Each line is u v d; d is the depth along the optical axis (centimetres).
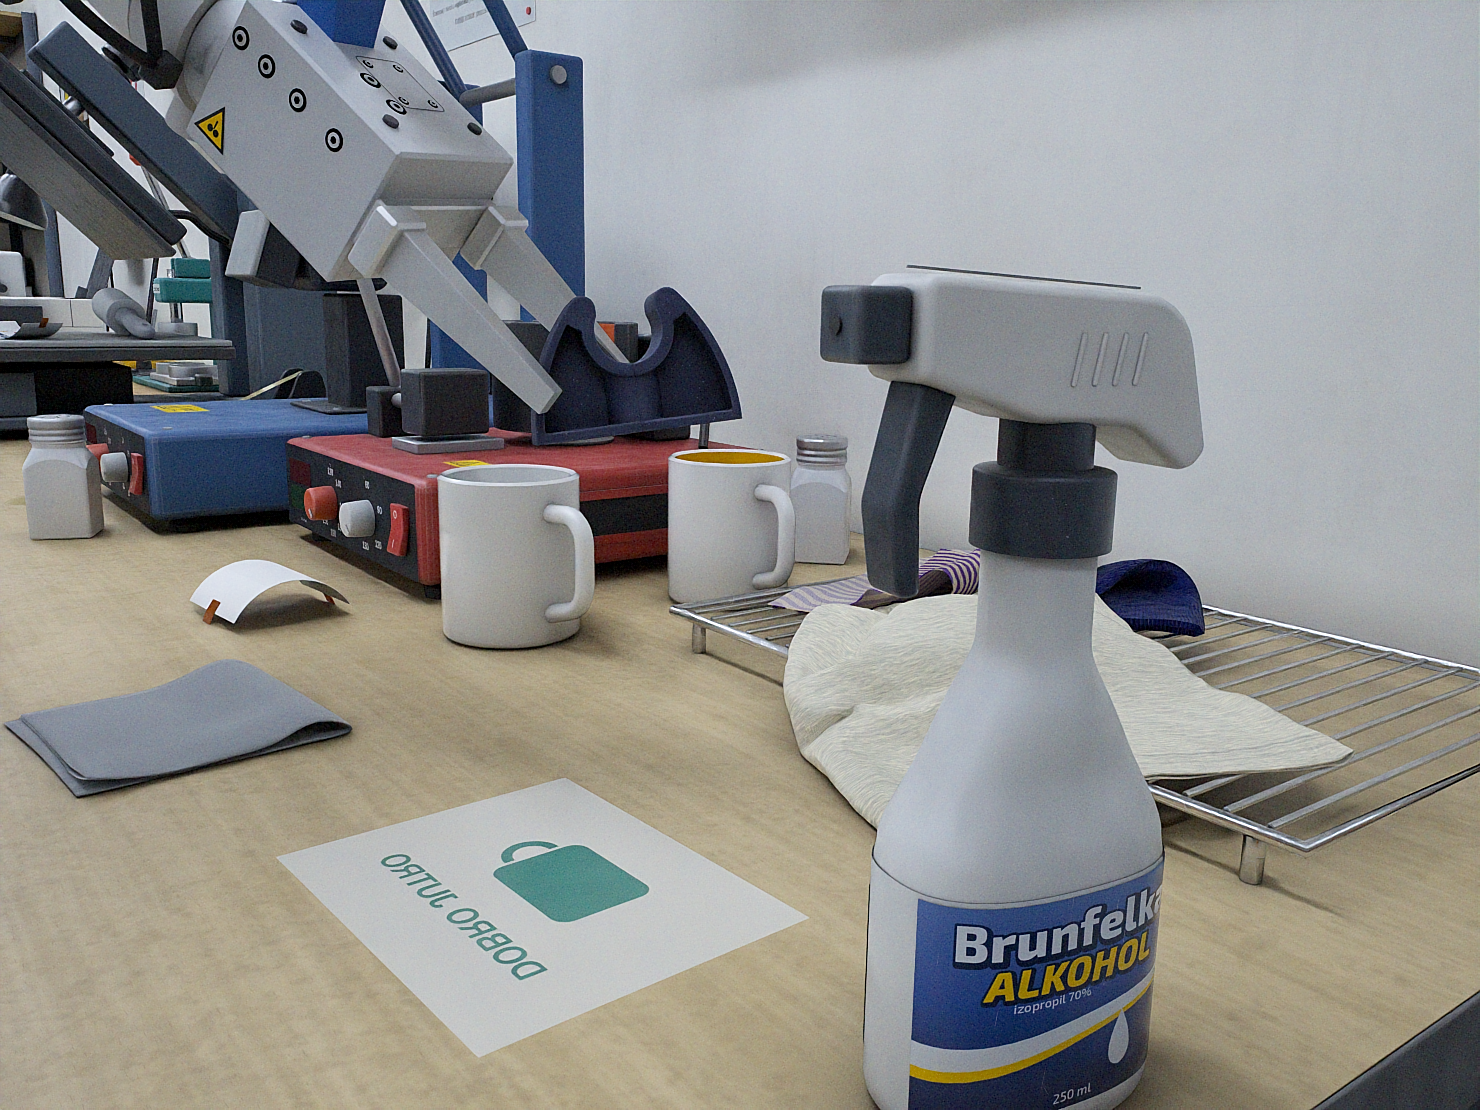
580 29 135.1
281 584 84.3
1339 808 49.8
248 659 67.1
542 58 113.7
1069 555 27.4
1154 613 68.0
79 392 169.8
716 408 48.2
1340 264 71.4
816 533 93.1
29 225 256.0
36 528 97.2
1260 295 75.4
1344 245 71.1
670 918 40.0
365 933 38.7
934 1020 28.3
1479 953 38.9
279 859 43.7
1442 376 67.6
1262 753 48.3
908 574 26.5
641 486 87.1
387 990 35.6
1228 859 45.0
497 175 49.7
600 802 49.0
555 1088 31.4
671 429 101.1
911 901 28.2
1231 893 42.4
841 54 102.6
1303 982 37.0
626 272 132.9
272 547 96.3
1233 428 77.8
